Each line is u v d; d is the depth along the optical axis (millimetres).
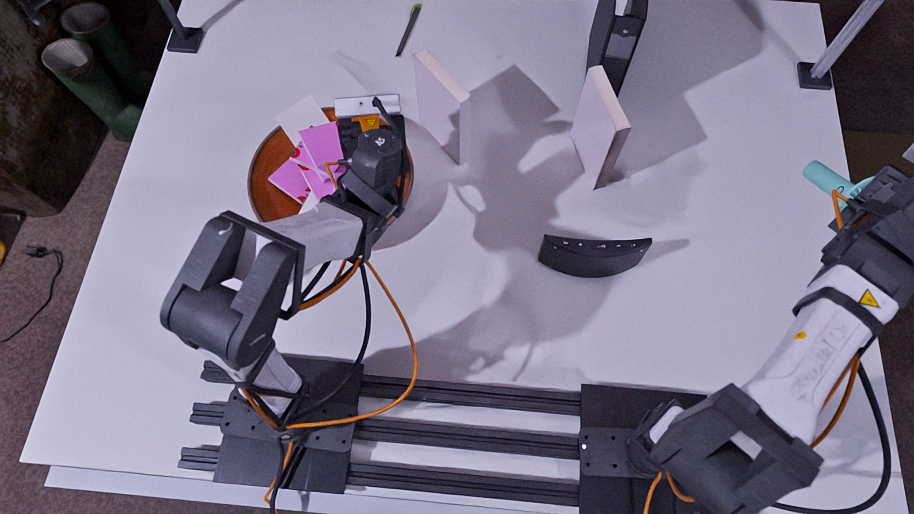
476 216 1125
